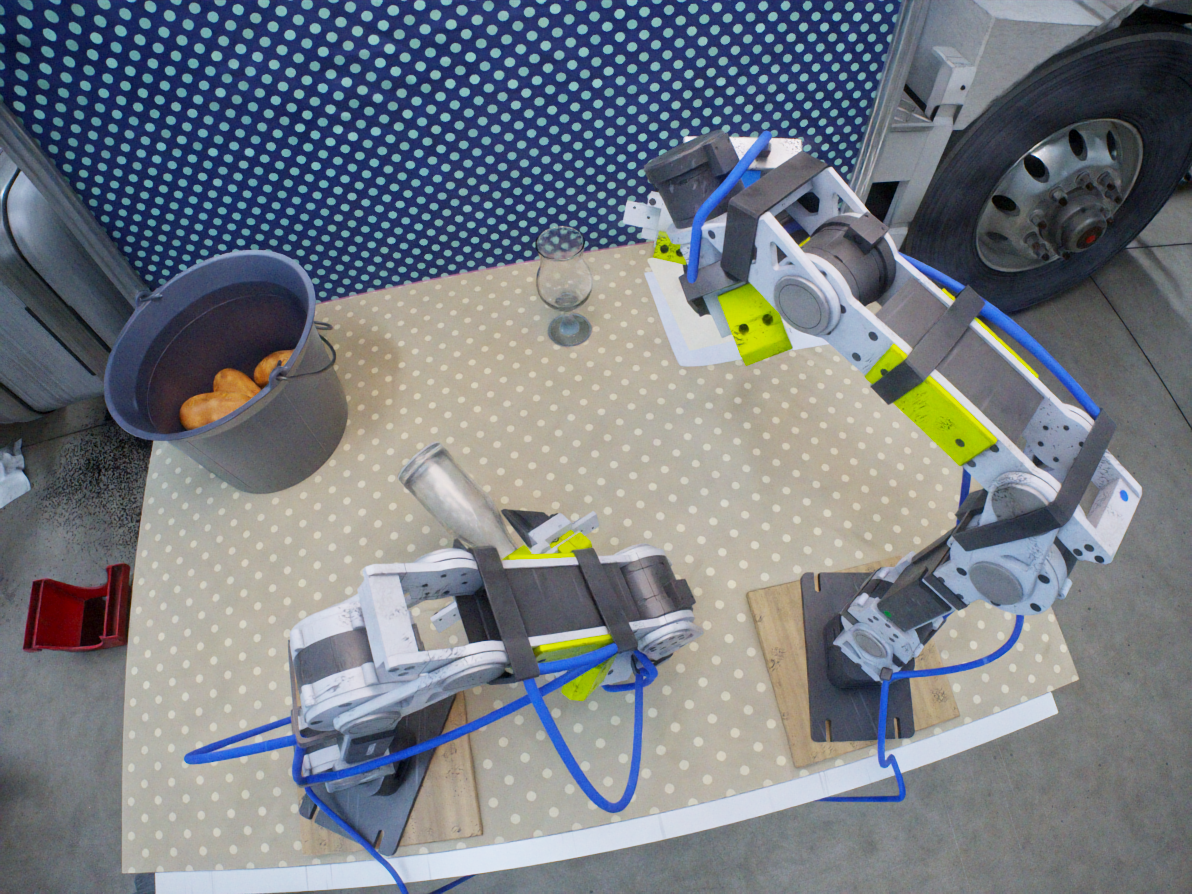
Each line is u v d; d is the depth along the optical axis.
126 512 1.727
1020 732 1.372
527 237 1.038
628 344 0.994
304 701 0.364
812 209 0.426
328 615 0.388
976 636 0.758
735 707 0.733
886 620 0.556
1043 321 1.994
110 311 1.229
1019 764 1.335
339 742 0.514
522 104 0.821
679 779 0.695
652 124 0.889
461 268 1.067
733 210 0.367
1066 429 0.352
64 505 1.746
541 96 0.816
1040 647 0.744
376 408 0.950
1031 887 1.192
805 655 0.746
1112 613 1.497
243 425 0.723
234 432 0.724
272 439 0.779
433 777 0.689
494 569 0.413
